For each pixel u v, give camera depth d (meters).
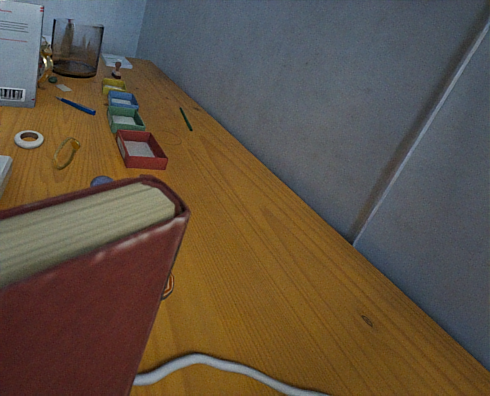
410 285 0.323
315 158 0.467
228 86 0.759
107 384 0.119
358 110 0.408
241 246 0.340
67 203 0.102
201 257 0.315
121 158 0.494
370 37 0.406
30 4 0.567
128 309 0.103
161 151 0.498
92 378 0.109
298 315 0.268
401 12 0.371
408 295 0.323
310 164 0.475
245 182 0.481
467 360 0.251
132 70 1.206
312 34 0.508
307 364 0.229
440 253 0.302
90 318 0.091
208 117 0.773
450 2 0.322
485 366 0.261
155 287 0.111
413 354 0.249
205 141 0.618
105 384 0.118
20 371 0.081
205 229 0.358
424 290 0.310
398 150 0.353
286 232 0.376
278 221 0.395
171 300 0.263
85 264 0.079
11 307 0.069
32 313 0.074
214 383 0.208
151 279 0.104
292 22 0.560
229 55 0.776
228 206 0.411
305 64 0.514
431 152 0.321
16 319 0.072
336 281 0.312
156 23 1.582
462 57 0.306
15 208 0.093
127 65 1.225
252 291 0.285
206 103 0.869
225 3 0.838
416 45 0.349
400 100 0.358
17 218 0.092
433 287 0.303
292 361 0.229
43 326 0.079
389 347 0.252
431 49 0.334
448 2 0.324
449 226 0.298
